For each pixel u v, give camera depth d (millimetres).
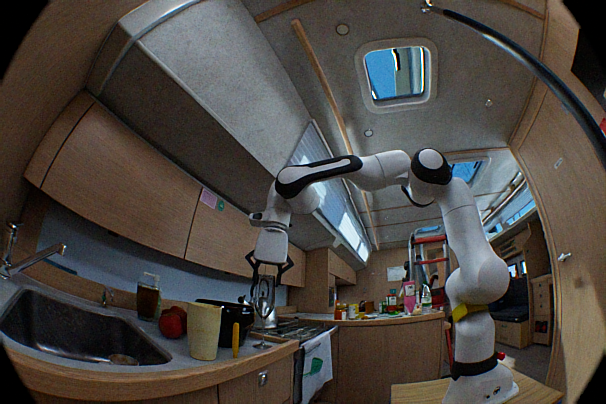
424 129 986
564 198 349
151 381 112
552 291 653
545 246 1048
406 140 1097
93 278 360
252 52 567
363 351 832
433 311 899
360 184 535
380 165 519
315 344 594
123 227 421
